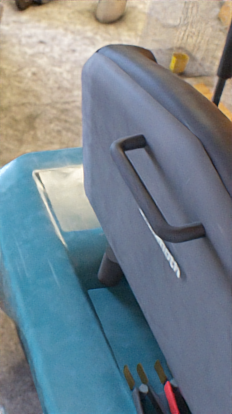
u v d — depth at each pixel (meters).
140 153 0.574
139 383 0.726
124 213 0.666
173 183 0.514
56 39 2.745
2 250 0.927
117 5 2.866
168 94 0.539
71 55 2.640
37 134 2.164
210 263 0.470
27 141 2.127
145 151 0.560
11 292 0.886
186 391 0.596
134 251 0.663
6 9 2.945
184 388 0.600
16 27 2.804
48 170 1.025
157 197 0.558
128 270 0.705
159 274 0.601
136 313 0.807
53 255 0.881
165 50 2.751
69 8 3.015
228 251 0.439
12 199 0.984
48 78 2.472
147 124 0.547
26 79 2.452
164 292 0.597
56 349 0.776
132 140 0.552
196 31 2.933
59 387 0.741
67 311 0.809
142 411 0.680
